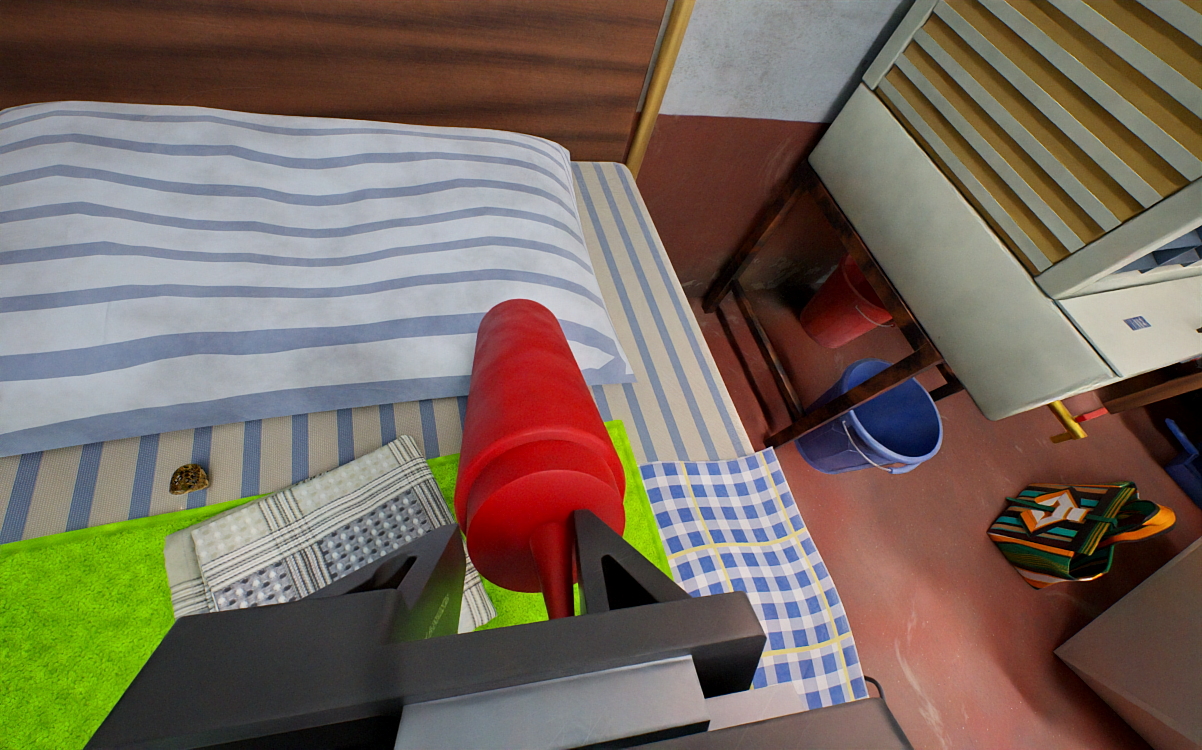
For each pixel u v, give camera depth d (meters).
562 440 0.128
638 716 0.056
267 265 0.345
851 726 0.054
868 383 0.786
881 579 0.999
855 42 0.688
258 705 0.054
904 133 0.662
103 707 0.273
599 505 0.122
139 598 0.300
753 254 1.043
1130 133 0.453
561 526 0.120
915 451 0.950
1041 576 1.028
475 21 0.474
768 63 0.676
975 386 0.623
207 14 0.407
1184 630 0.853
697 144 0.776
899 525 1.079
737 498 0.449
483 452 0.124
